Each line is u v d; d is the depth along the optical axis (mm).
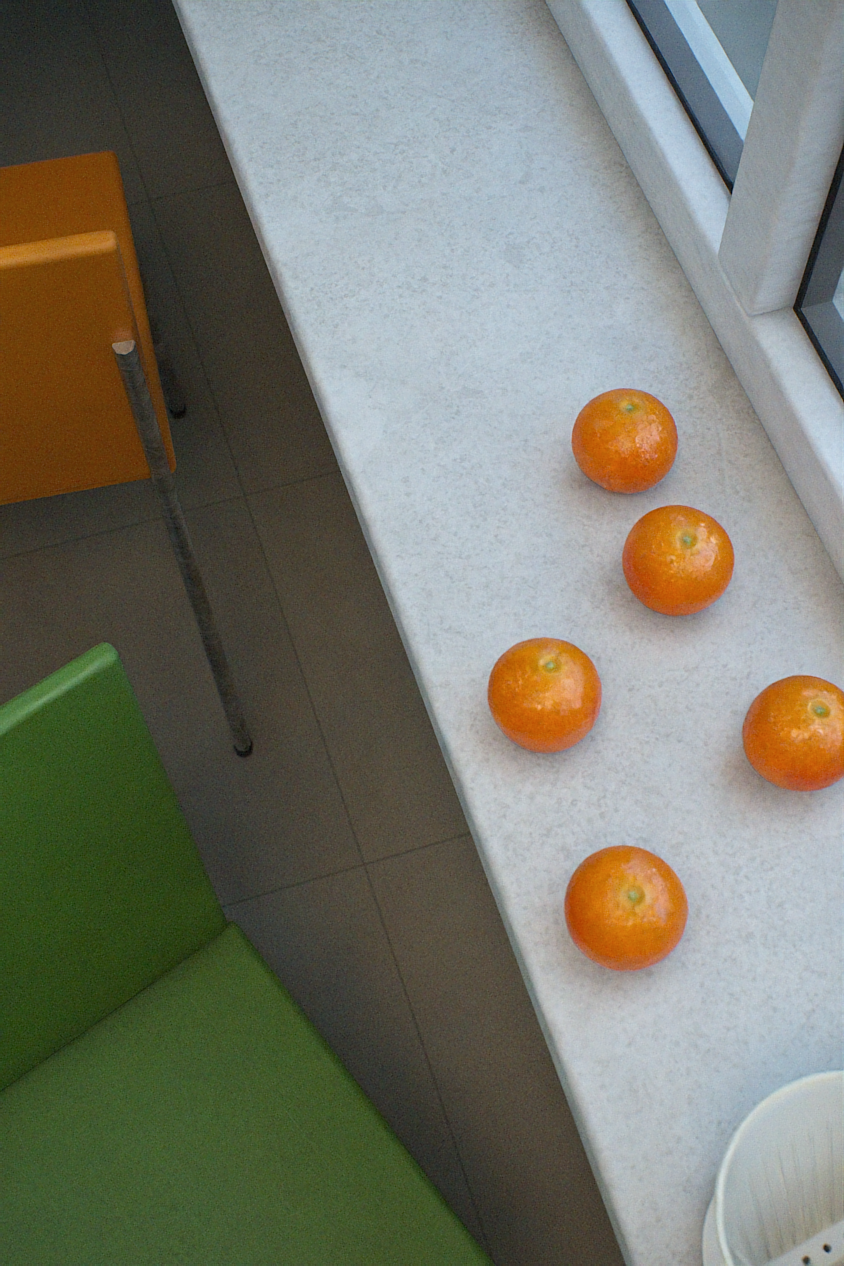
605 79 1118
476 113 1144
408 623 954
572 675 878
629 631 952
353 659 1960
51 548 2029
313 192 1108
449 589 964
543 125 1139
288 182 1112
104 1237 1210
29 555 2024
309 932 1801
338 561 2024
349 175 1116
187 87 2400
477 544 979
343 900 1819
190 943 1291
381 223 1096
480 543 979
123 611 1988
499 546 978
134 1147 1241
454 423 1020
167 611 1989
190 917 1267
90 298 1233
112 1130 1246
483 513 989
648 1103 825
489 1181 1679
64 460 1461
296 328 1058
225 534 2041
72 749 1051
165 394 2086
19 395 1341
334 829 1858
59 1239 1209
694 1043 839
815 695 872
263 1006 1292
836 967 859
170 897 1231
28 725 1011
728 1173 713
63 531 2041
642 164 1094
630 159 1113
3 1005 1183
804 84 845
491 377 1037
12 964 1158
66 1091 1260
